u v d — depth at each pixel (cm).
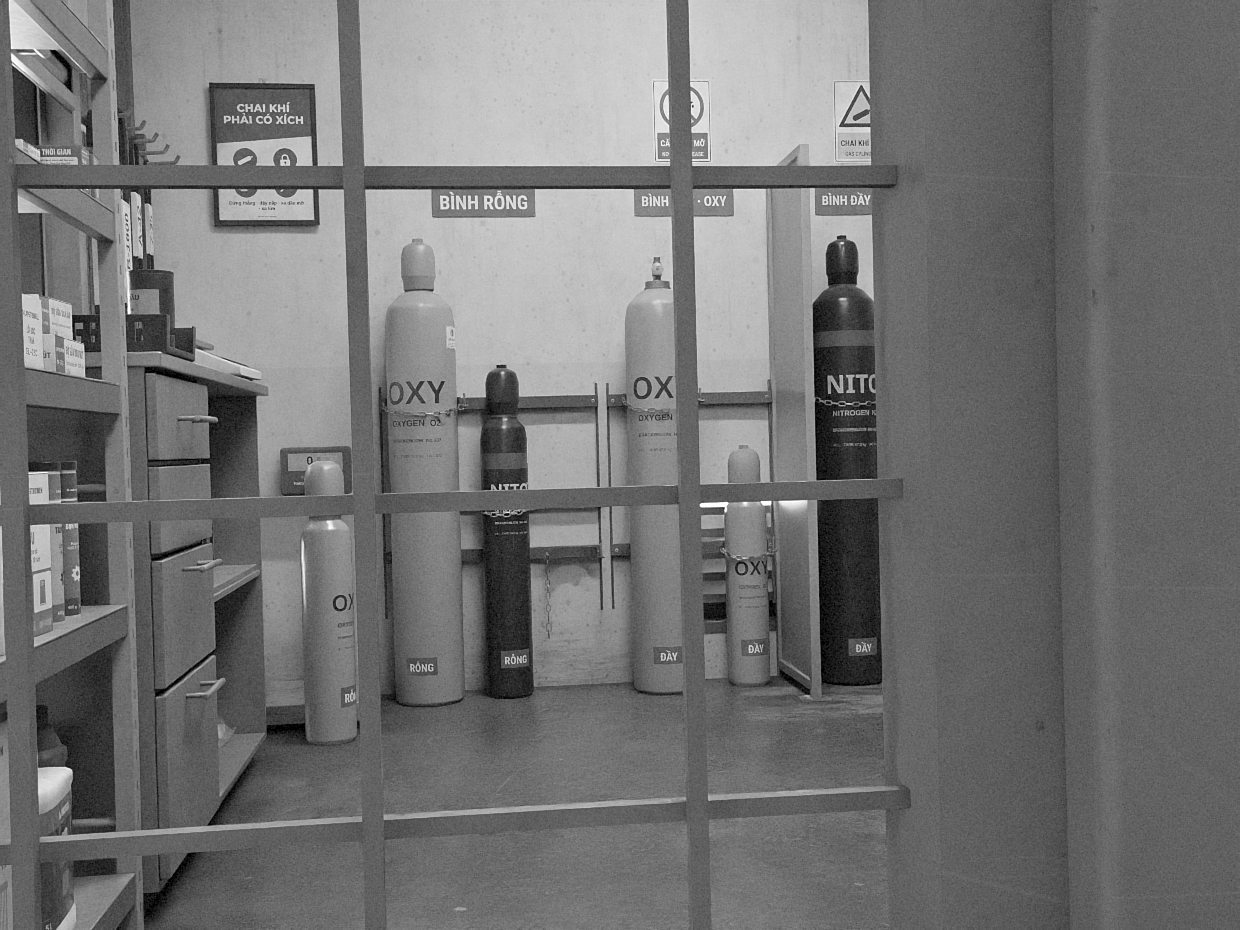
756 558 428.6
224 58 423.8
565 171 20.4
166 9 421.5
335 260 428.9
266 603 428.0
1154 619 19.0
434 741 360.9
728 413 445.1
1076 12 19.1
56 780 185.5
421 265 412.0
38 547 180.3
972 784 19.9
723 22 442.7
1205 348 19.0
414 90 431.0
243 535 342.4
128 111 352.8
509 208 435.0
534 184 20.3
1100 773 19.1
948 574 19.9
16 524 19.2
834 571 426.2
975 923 20.0
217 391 313.5
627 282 440.3
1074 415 19.5
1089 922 19.5
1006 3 19.8
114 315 214.8
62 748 204.8
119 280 215.7
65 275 327.6
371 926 19.9
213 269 424.4
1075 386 19.4
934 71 19.7
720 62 442.8
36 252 322.5
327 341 429.0
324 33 427.4
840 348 423.3
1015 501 20.0
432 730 375.1
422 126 431.5
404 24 430.3
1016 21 19.8
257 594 343.1
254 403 342.2
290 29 426.1
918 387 20.2
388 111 430.1
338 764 337.5
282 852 264.7
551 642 439.2
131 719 216.2
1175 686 19.0
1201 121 18.9
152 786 224.4
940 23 19.7
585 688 433.5
